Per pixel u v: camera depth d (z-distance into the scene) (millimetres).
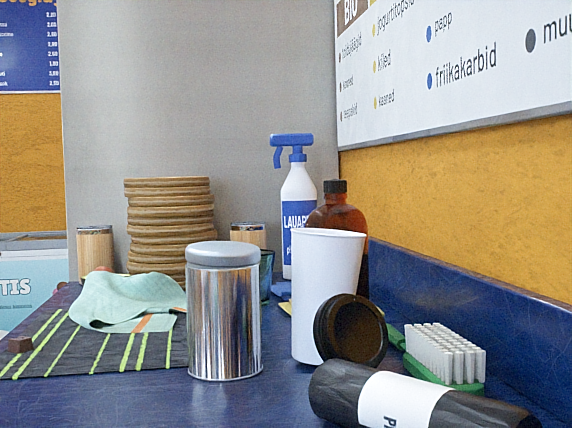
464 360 662
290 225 1423
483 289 754
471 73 800
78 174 1502
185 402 679
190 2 1518
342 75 1478
